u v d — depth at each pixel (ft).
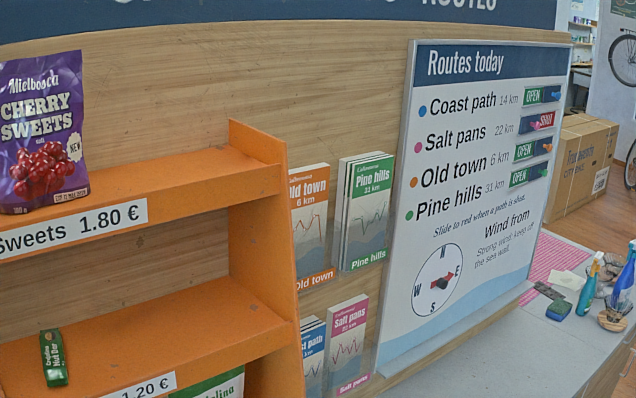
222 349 2.328
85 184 1.985
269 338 2.500
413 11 3.270
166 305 2.651
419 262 4.086
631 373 8.886
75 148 1.913
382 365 4.248
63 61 1.816
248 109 2.708
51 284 2.288
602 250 13.743
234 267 2.901
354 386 3.852
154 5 2.224
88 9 2.033
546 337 5.299
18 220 1.780
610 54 19.486
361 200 3.286
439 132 3.721
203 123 2.566
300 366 2.608
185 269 2.772
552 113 4.799
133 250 2.534
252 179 2.307
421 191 3.804
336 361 3.786
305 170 3.008
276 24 2.641
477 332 5.327
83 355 2.217
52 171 1.861
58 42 1.974
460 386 4.603
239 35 2.529
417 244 3.988
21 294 2.194
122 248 2.490
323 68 2.931
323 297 3.558
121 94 2.244
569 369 4.800
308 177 3.035
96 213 1.882
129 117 2.306
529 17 4.171
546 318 5.625
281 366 2.746
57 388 1.991
